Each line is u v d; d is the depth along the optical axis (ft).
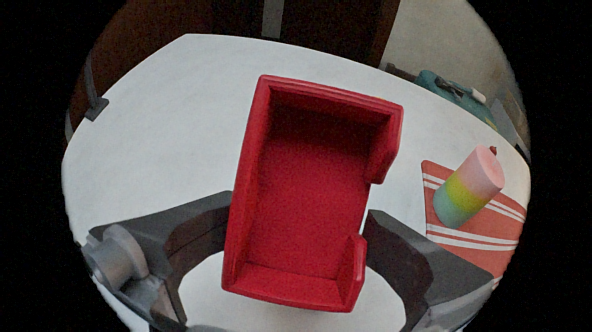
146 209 0.663
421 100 1.429
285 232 0.399
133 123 0.914
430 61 2.923
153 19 2.046
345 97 0.300
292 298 0.302
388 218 0.349
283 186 0.400
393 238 0.297
